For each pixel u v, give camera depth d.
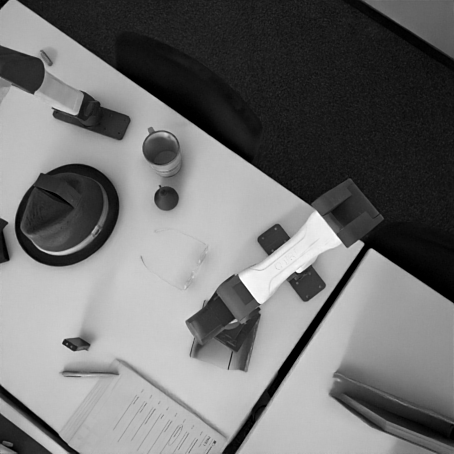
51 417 1.041
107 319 1.087
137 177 1.162
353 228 0.694
